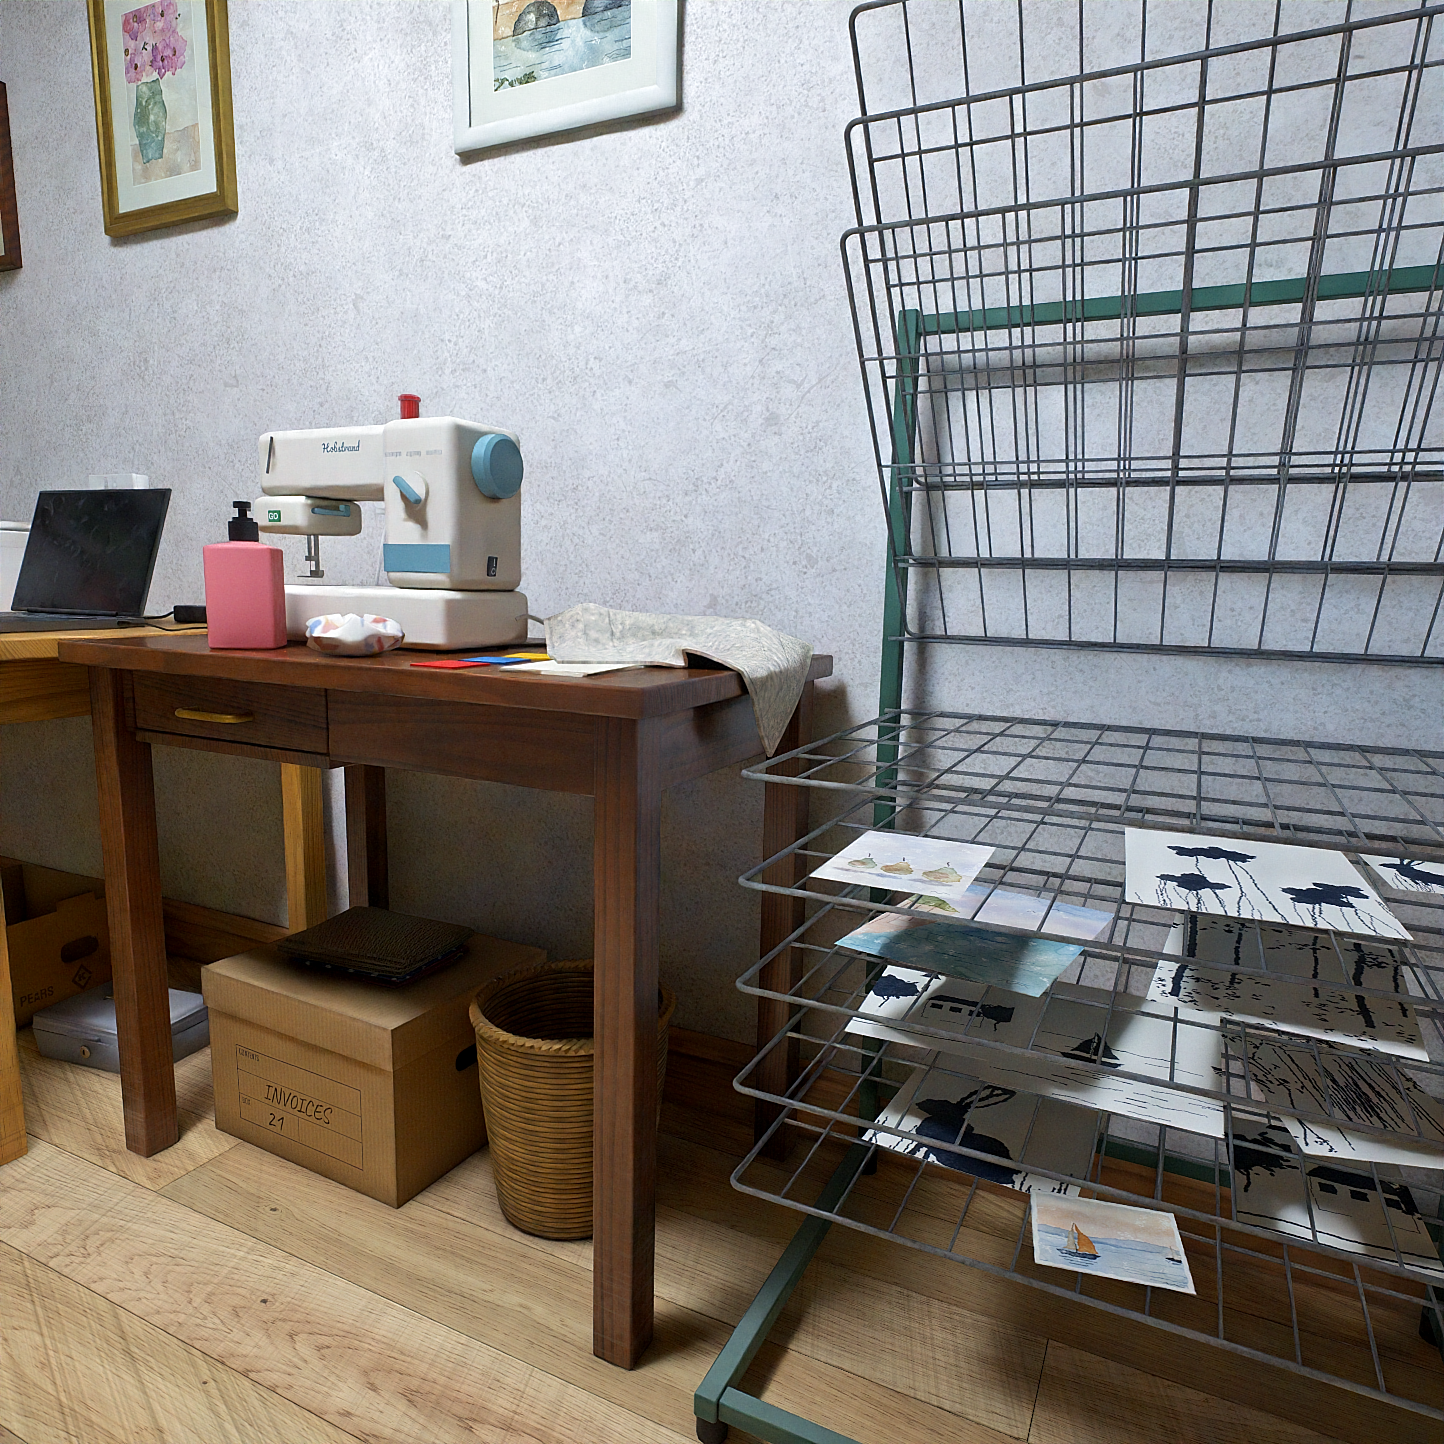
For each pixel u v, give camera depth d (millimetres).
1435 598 1056
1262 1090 874
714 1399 937
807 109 1287
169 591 1990
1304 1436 975
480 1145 1427
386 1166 1286
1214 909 783
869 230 900
